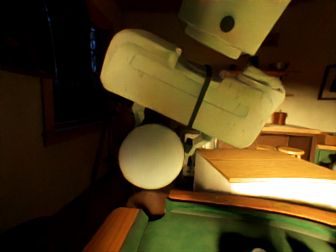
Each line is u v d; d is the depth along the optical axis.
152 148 0.203
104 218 1.860
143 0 2.667
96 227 1.739
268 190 1.049
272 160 1.402
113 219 0.588
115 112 1.905
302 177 1.114
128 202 0.692
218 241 0.586
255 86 0.211
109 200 2.175
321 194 1.109
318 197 1.109
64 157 1.793
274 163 1.333
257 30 0.159
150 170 0.202
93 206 2.051
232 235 0.616
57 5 1.395
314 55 2.744
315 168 1.297
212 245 0.569
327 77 2.754
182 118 0.224
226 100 0.211
